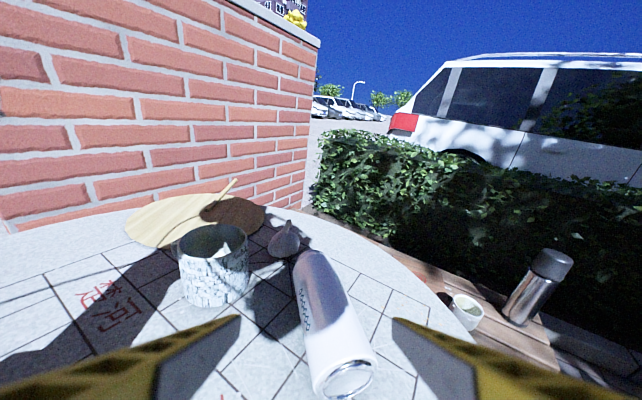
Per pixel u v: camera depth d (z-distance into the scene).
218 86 0.684
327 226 0.529
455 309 0.651
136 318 0.265
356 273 0.392
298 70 0.957
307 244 0.451
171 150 0.629
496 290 1.362
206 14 0.594
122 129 0.524
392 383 0.239
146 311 0.274
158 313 0.274
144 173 0.591
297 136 1.099
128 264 0.338
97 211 0.534
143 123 0.554
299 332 0.277
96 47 0.448
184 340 0.056
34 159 0.427
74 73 0.435
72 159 0.470
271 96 0.876
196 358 0.057
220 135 0.743
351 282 0.370
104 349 0.231
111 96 0.490
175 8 0.535
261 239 0.445
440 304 0.353
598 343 1.085
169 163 0.636
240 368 0.232
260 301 0.311
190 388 0.055
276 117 0.936
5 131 0.390
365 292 0.354
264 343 0.259
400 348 0.084
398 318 0.092
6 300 0.263
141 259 0.351
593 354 1.073
